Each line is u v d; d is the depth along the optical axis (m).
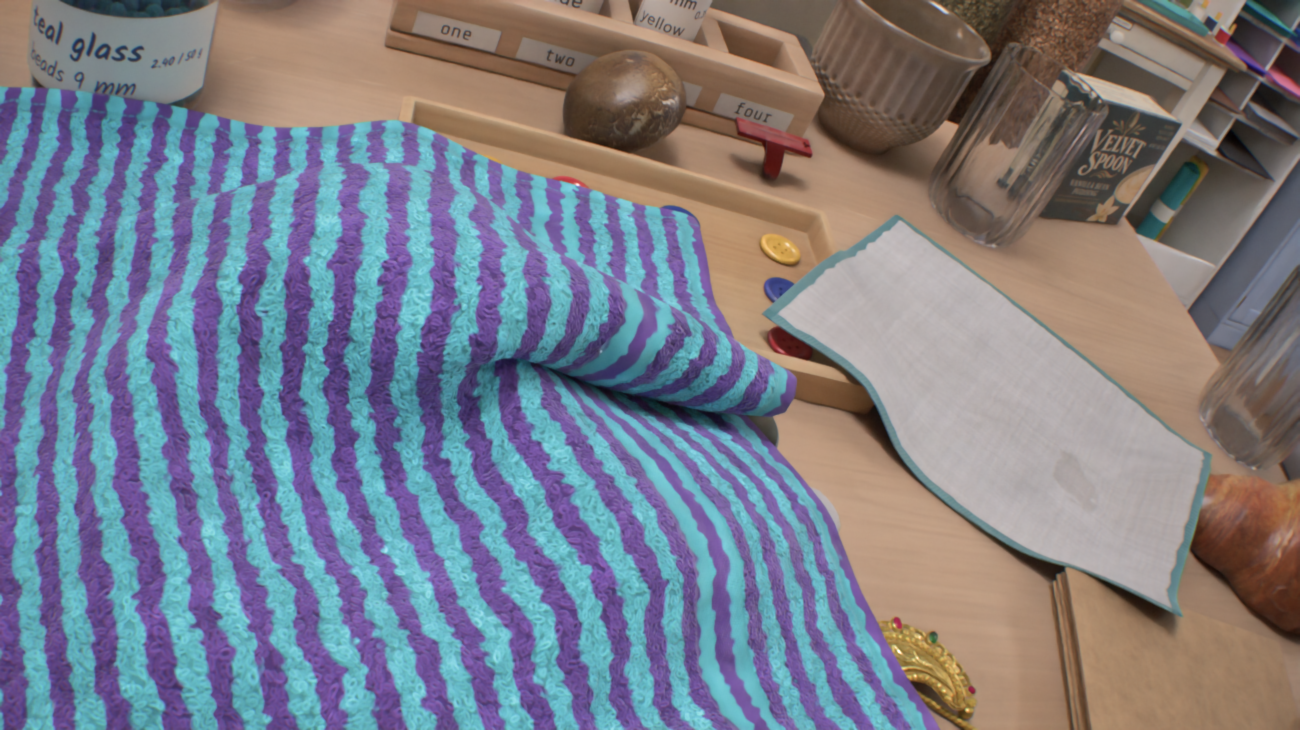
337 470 0.283
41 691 0.207
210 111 0.421
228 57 0.454
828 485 0.391
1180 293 2.806
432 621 0.257
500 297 0.286
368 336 0.278
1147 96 0.657
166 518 0.241
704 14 0.538
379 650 0.245
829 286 0.450
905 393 0.440
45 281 0.282
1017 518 0.415
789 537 0.323
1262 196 2.605
